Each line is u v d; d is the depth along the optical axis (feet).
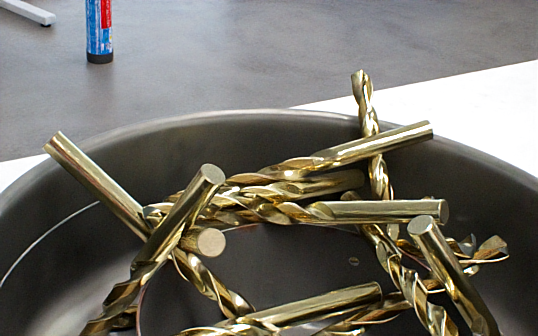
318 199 1.461
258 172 1.324
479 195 1.330
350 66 8.527
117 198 1.115
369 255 1.264
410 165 1.385
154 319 1.173
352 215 1.165
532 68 2.424
